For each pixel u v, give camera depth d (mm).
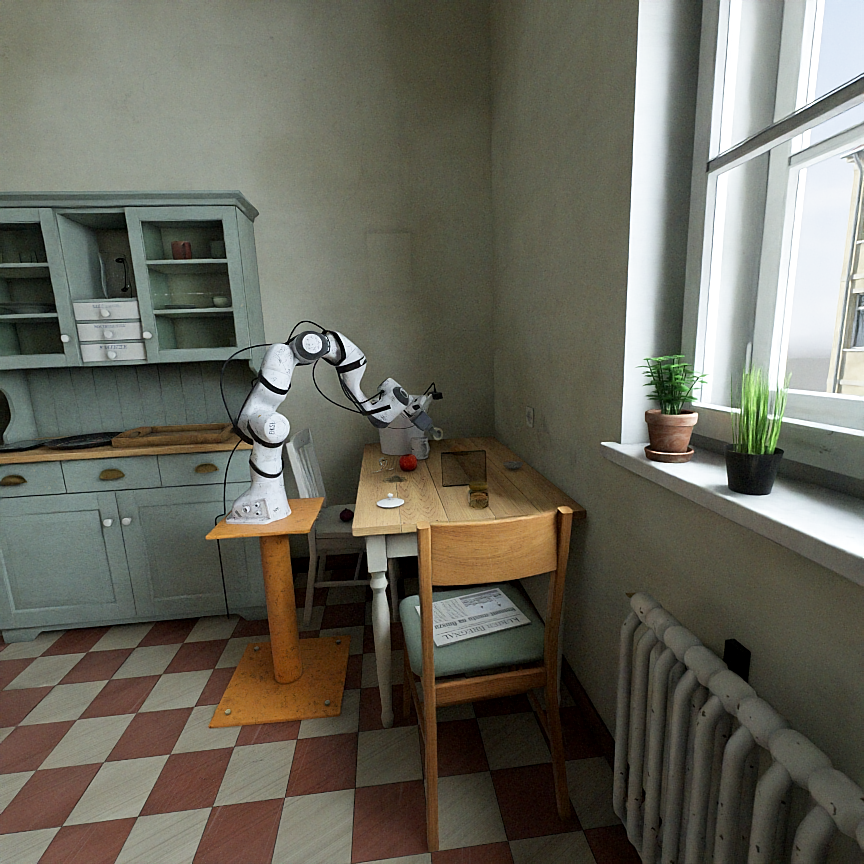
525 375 2018
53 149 2162
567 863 1135
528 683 1216
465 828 1227
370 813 1277
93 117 2155
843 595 647
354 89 2246
